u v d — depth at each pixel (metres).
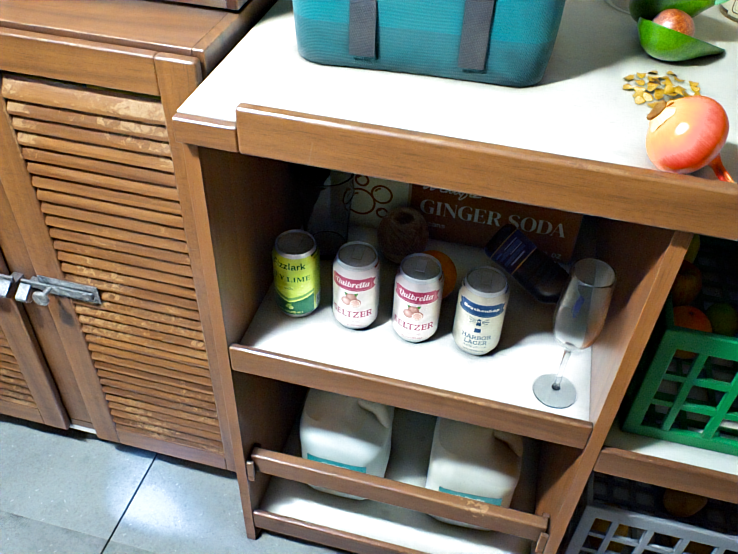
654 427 0.953
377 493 1.139
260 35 0.868
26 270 1.123
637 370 0.953
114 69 0.813
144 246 1.003
